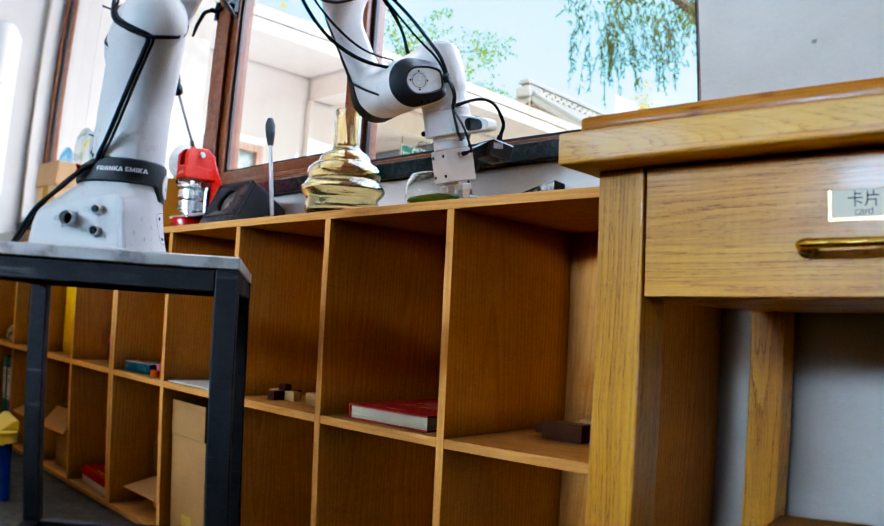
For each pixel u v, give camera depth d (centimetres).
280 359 175.2
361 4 136.0
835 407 115.9
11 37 341.2
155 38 101.1
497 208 124.6
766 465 114.7
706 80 137.5
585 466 105.3
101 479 210.6
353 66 142.5
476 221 131.0
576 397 147.6
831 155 68.7
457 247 127.2
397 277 160.4
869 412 112.1
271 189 200.2
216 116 266.4
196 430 176.8
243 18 268.3
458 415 125.9
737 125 70.6
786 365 116.4
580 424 124.5
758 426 116.4
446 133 140.8
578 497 144.5
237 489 127.2
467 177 143.2
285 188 214.3
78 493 214.4
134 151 105.6
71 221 100.6
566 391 149.3
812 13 124.9
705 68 137.9
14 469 233.3
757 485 115.2
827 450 115.8
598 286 84.1
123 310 209.1
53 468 235.3
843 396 115.3
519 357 138.6
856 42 119.3
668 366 114.4
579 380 147.6
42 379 121.9
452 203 127.3
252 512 167.1
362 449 151.4
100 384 234.0
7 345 274.2
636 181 82.3
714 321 127.8
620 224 83.1
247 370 168.4
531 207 121.7
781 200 71.6
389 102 136.9
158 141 108.7
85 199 102.6
